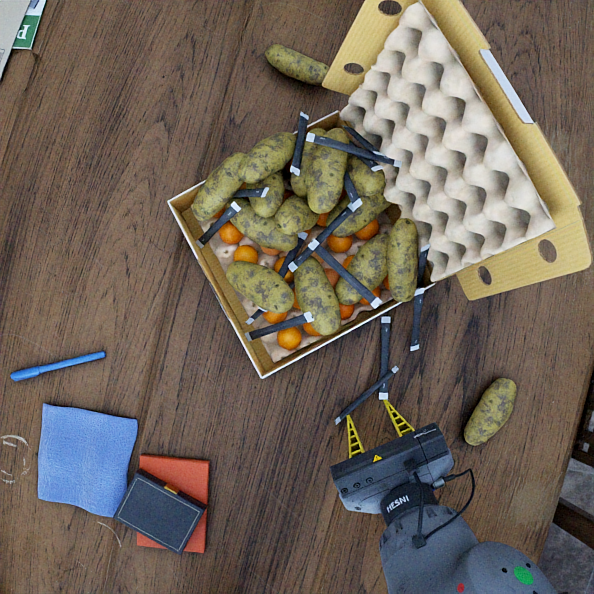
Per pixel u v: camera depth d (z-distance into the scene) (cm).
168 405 74.5
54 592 73.6
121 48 76.4
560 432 74.1
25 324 75.0
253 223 66.2
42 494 73.2
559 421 74.2
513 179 46.9
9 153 75.9
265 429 74.4
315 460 74.2
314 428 74.4
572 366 74.4
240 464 74.2
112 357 74.8
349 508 63.0
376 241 66.4
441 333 74.7
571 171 75.3
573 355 74.5
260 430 74.4
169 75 76.2
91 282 75.2
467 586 44.3
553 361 74.5
